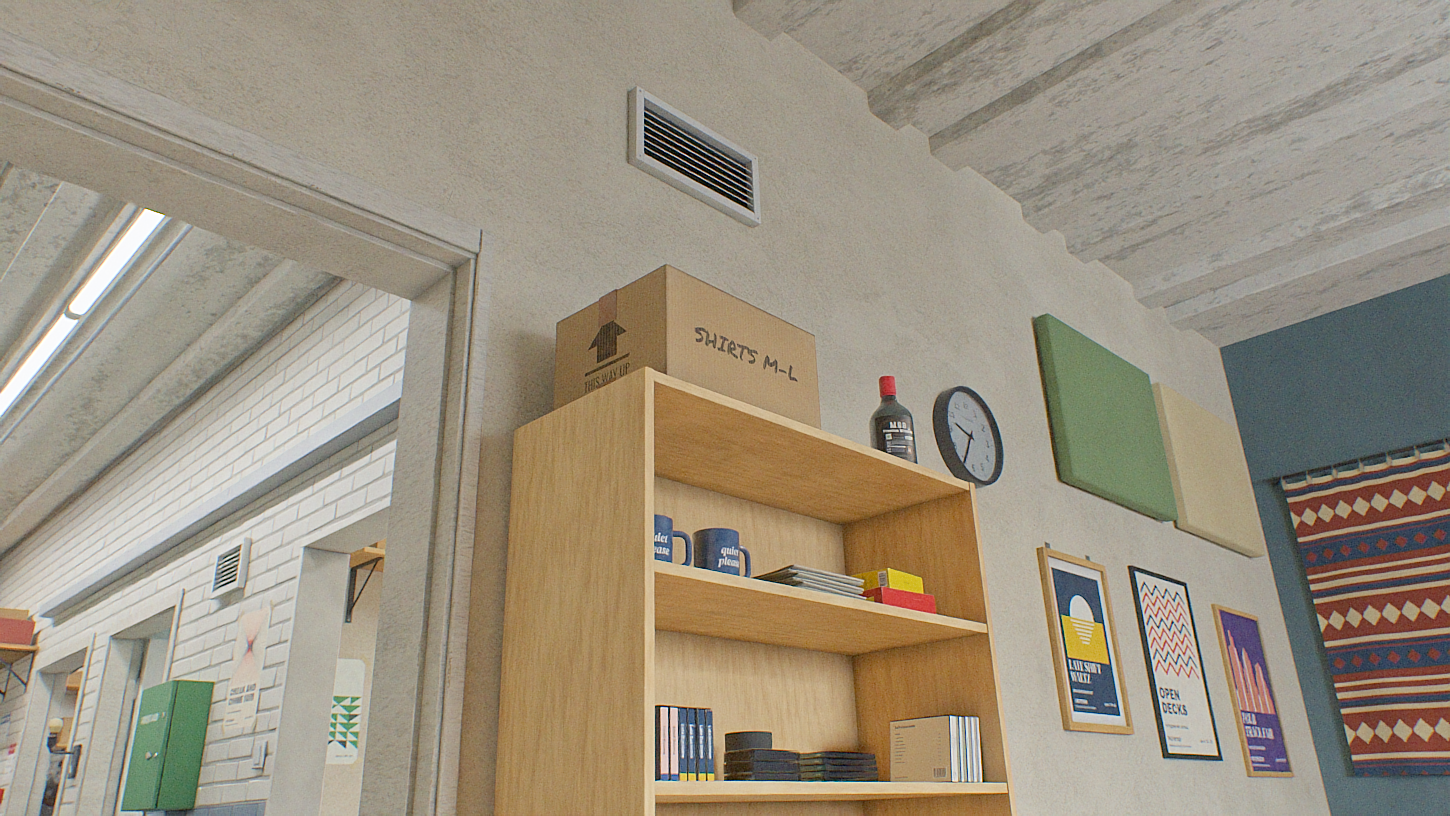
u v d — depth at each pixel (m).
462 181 1.905
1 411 4.914
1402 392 4.379
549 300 1.971
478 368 1.788
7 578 7.490
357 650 4.372
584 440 1.627
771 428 1.774
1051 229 3.804
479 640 1.646
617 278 2.124
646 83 2.389
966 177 3.500
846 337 2.674
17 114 1.444
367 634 4.424
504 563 1.723
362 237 1.770
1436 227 3.884
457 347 1.814
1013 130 3.246
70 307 4.006
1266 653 4.159
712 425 1.752
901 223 3.072
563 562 1.585
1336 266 4.133
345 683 4.292
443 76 1.948
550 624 1.568
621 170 2.234
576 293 2.028
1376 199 3.751
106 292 4.021
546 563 1.617
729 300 1.801
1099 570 3.281
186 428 5.109
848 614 1.803
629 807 1.339
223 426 4.696
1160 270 4.264
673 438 1.805
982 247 3.426
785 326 1.906
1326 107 3.187
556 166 2.094
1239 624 4.060
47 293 4.155
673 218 2.312
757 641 2.041
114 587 5.336
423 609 1.645
